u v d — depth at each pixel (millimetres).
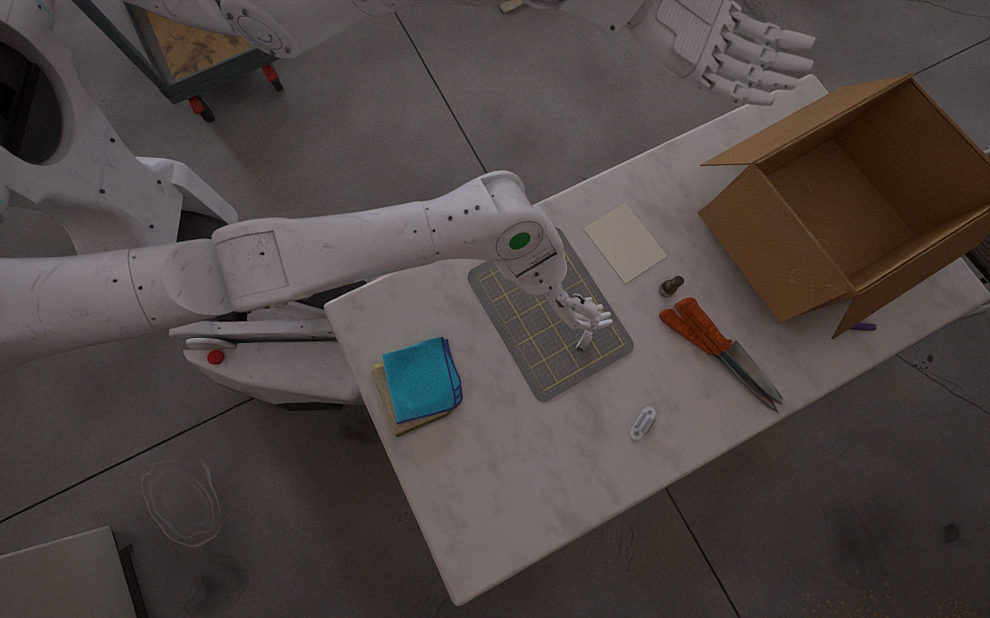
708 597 1435
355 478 1511
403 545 1464
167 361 1599
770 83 433
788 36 428
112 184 594
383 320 885
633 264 916
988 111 1874
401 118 1843
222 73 1656
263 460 1522
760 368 869
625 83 1892
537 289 681
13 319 395
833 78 1907
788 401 854
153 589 1427
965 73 1918
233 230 466
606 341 876
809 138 828
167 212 720
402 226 525
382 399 829
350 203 1751
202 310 487
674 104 1870
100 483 1501
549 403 850
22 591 1078
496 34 1946
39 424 1544
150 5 527
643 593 1436
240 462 1520
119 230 646
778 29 432
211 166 1784
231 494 1496
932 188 861
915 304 902
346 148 1808
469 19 1964
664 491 1510
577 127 1840
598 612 1422
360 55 1915
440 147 1813
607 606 1427
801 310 772
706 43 417
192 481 1505
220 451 1528
